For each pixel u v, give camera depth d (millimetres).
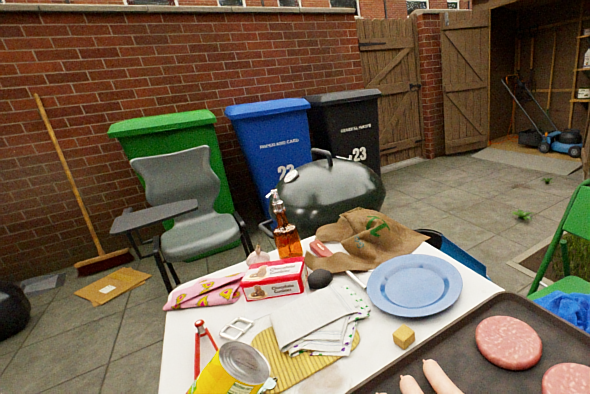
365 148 2749
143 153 1889
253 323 579
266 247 2321
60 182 2226
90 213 2359
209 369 370
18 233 2173
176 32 2376
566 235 1976
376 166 2870
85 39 2120
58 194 2236
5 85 1976
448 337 501
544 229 2130
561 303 847
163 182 1759
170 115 2059
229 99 2681
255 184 2507
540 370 433
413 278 653
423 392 422
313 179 1084
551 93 4154
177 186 1799
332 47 3057
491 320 507
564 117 4095
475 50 3703
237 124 2157
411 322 547
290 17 2785
